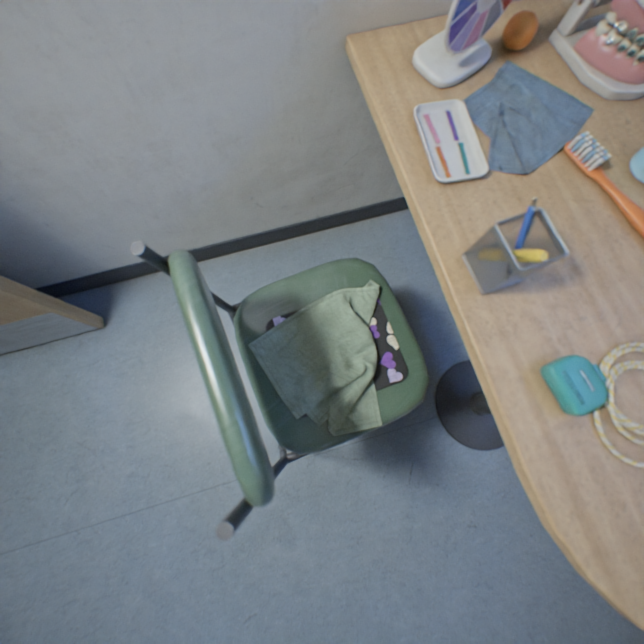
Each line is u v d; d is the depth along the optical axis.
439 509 1.121
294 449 0.702
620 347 0.492
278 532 1.094
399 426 1.184
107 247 1.073
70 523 1.088
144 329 1.252
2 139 0.648
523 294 0.517
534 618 1.049
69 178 0.779
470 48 0.615
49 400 1.182
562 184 0.568
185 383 1.206
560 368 0.461
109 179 0.815
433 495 1.131
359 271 0.797
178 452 1.148
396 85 0.613
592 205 0.559
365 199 1.243
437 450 1.167
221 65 0.633
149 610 1.033
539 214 0.449
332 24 0.619
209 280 1.305
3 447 1.141
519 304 0.513
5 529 1.080
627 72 0.584
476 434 1.172
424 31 0.648
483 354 0.492
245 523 1.098
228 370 0.418
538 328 0.504
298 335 0.752
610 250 0.539
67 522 1.088
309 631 1.028
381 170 1.098
